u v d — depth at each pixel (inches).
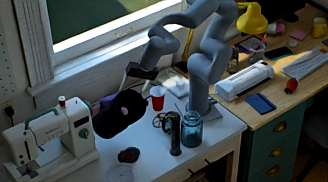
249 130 110.18
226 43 99.29
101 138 104.97
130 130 106.55
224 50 98.63
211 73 99.64
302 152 139.05
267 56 124.58
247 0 116.43
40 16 94.82
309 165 134.53
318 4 131.28
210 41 100.10
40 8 93.89
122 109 109.44
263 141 114.04
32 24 94.63
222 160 122.89
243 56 125.36
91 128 96.84
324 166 139.67
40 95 103.68
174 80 115.17
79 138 96.19
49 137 92.11
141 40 112.72
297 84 114.96
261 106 111.70
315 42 129.28
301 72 119.91
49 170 94.78
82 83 108.74
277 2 123.36
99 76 110.64
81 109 94.29
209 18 122.52
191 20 91.95
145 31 115.19
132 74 91.90
